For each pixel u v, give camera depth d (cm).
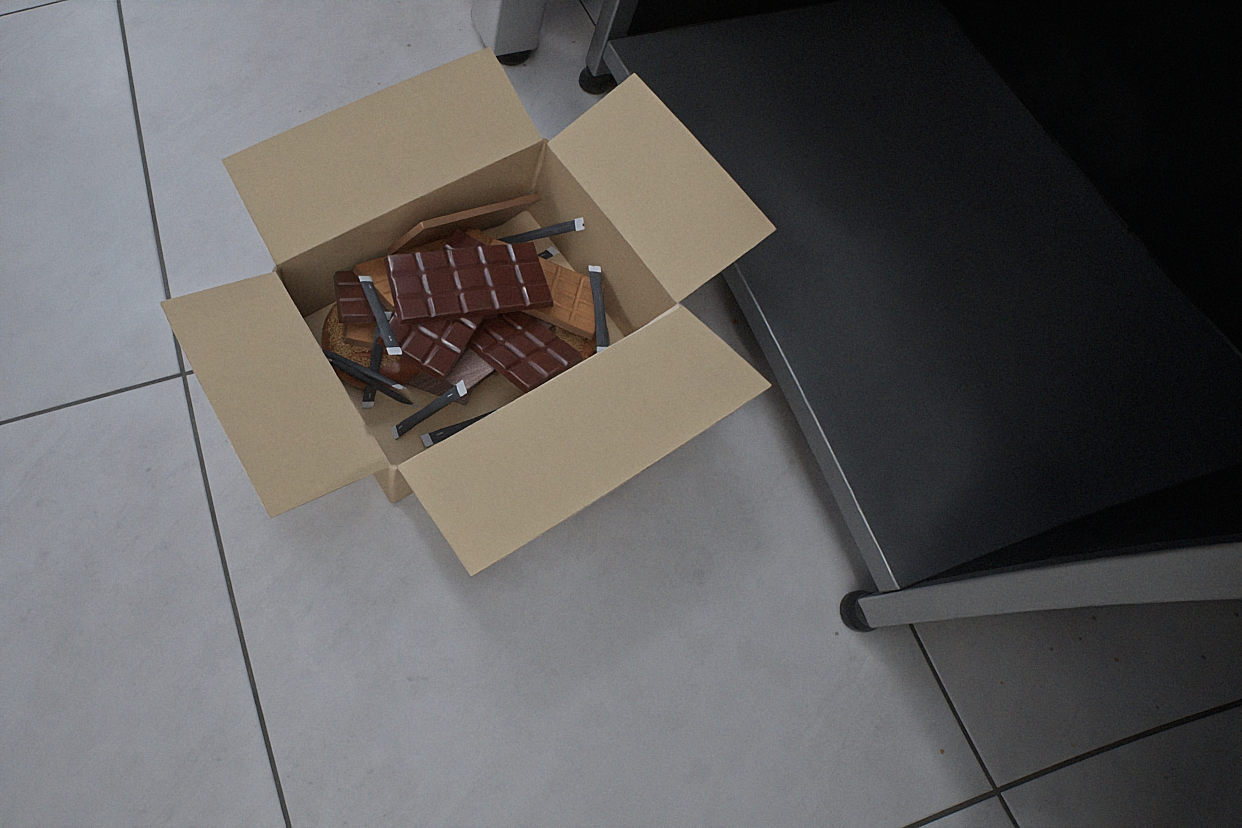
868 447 63.1
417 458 58.7
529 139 71.3
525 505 55.2
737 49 81.8
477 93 70.7
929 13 85.7
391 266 67.3
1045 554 48.7
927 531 60.2
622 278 71.4
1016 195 74.8
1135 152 71.1
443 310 66.2
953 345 67.3
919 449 63.1
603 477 55.7
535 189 78.4
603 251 72.2
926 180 75.2
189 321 59.9
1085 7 72.0
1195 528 40.6
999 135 78.1
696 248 64.9
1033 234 72.8
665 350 62.1
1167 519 46.3
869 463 62.5
